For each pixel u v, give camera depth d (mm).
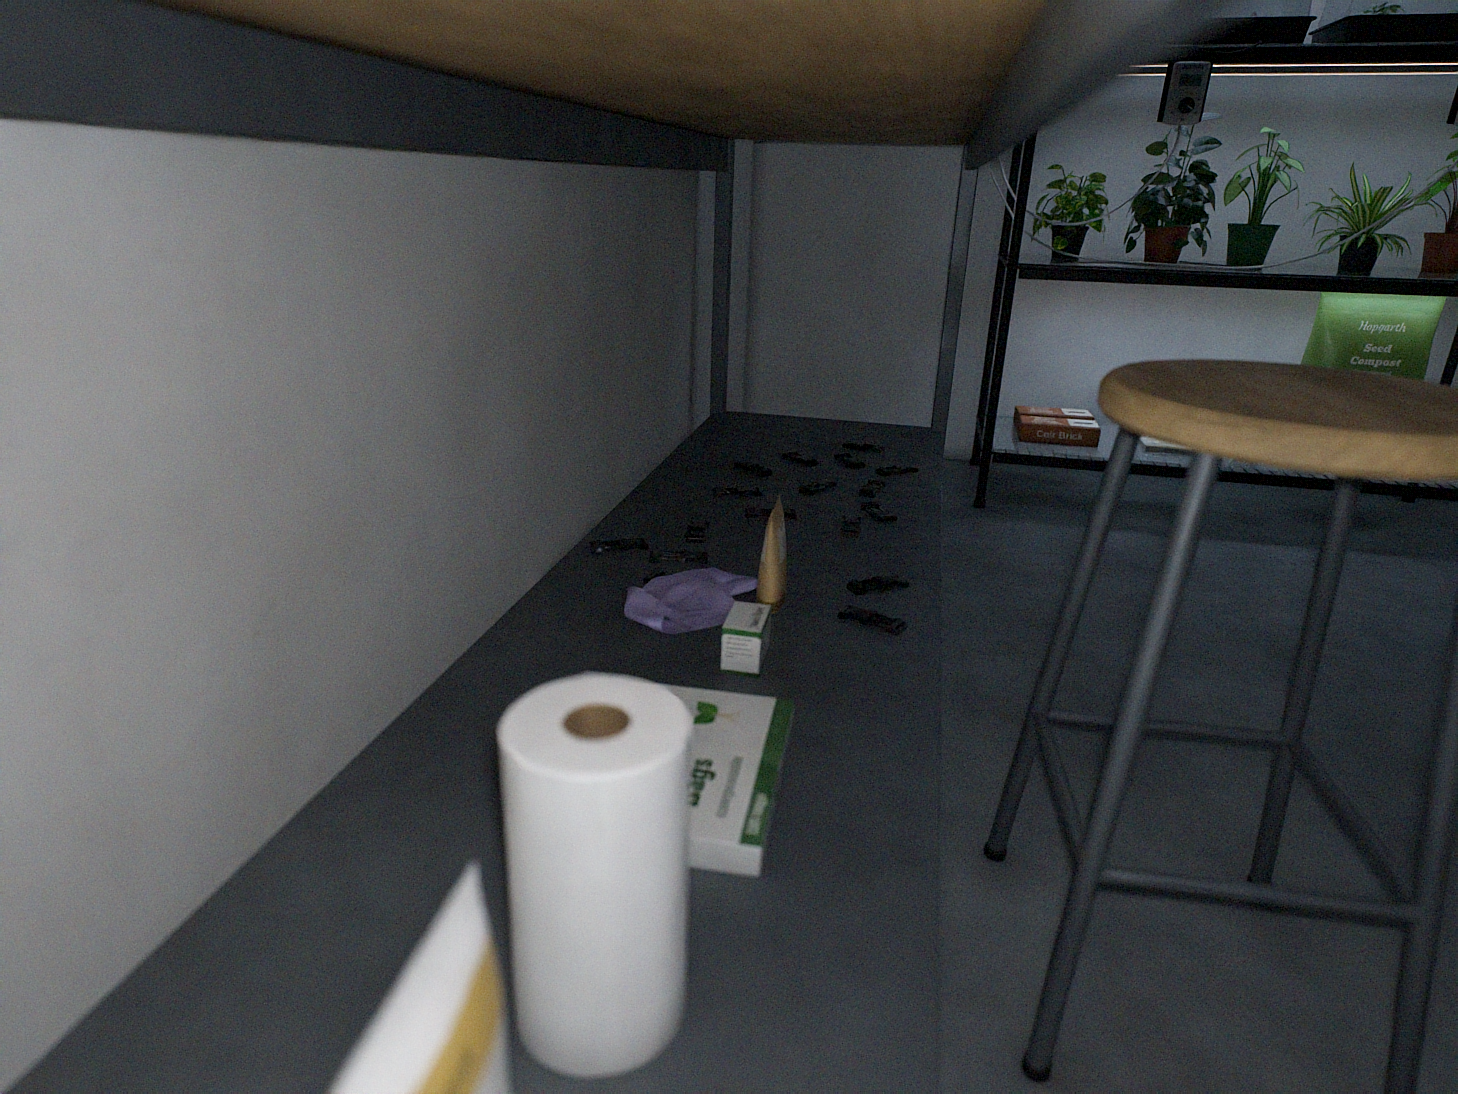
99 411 661
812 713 1023
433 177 1052
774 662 1128
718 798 827
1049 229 2674
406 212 1006
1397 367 2342
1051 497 2609
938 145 2658
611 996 582
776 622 1231
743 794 834
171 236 706
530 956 585
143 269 685
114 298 664
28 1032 664
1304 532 2406
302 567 895
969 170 2035
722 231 2183
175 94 608
